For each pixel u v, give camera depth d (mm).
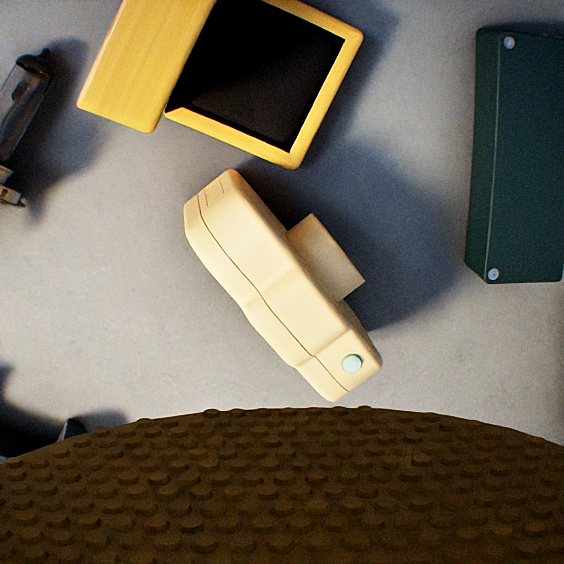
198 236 229
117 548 76
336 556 72
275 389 313
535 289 305
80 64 243
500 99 242
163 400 310
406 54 253
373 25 247
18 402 303
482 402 329
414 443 101
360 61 253
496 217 263
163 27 176
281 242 226
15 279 278
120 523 80
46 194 264
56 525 81
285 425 111
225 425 112
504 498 82
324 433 107
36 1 229
